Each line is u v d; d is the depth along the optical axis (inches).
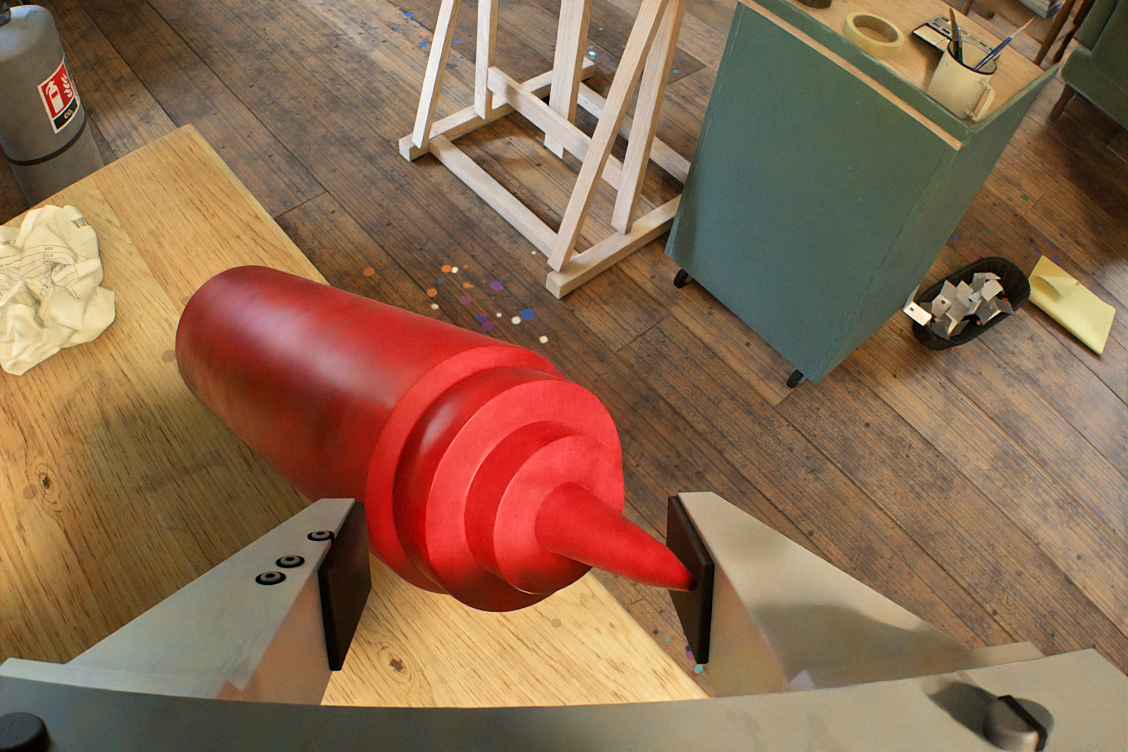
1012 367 71.67
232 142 77.96
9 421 22.28
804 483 62.77
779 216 57.17
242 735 2.32
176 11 91.16
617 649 20.68
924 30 48.44
